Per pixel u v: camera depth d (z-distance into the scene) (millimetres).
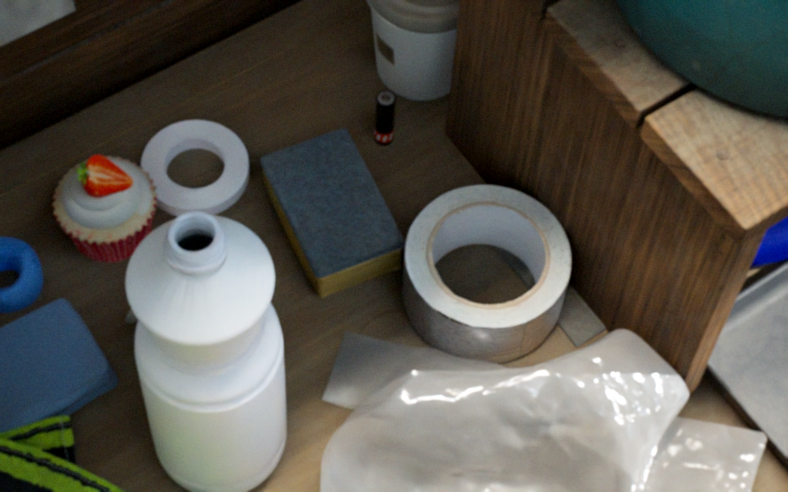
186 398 901
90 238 1078
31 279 1080
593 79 926
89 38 1147
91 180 1057
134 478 1036
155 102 1183
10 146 1159
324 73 1202
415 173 1160
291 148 1126
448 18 1098
